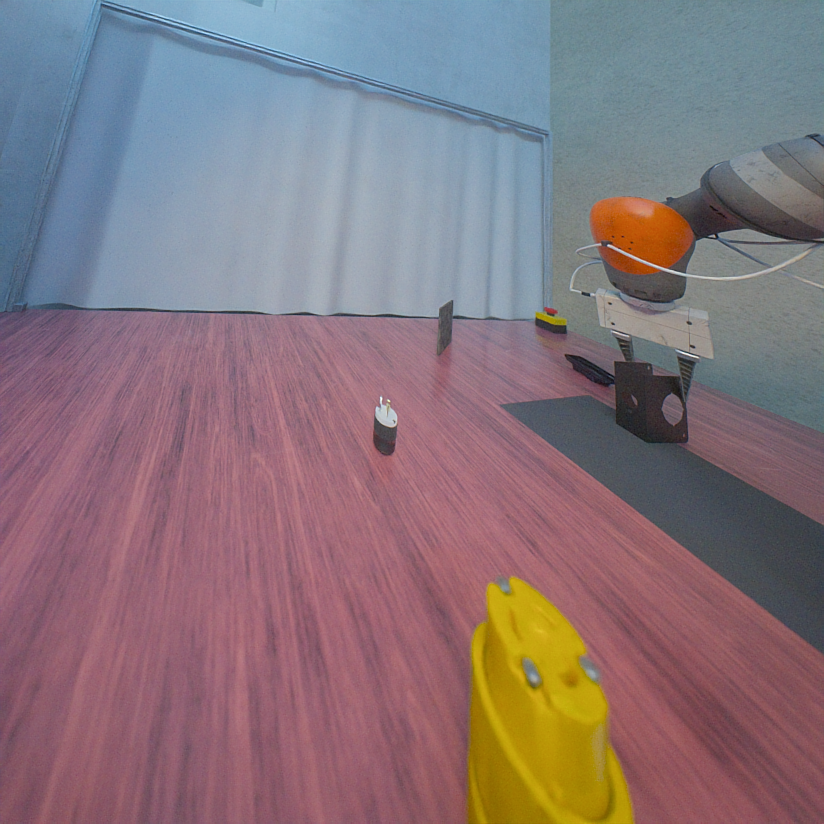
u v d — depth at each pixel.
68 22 0.856
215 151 0.830
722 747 0.195
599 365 0.785
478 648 0.169
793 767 0.191
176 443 0.365
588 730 0.129
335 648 0.214
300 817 0.154
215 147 0.831
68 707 0.175
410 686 0.202
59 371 0.463
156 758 0.164
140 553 0.252
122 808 0.149
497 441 0.448
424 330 0.856
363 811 0.157
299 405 0.464
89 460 0.327
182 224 0.782
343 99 0.982
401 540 0.292
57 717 0.172
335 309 0.890
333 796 0.160
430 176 1.060
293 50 1.067
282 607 0.232
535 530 0.321
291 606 0.233
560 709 0.132
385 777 0.168
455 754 0.178
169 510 0.289
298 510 0.306
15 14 0.733
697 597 0.279
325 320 0.824
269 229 0.857
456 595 0.255
